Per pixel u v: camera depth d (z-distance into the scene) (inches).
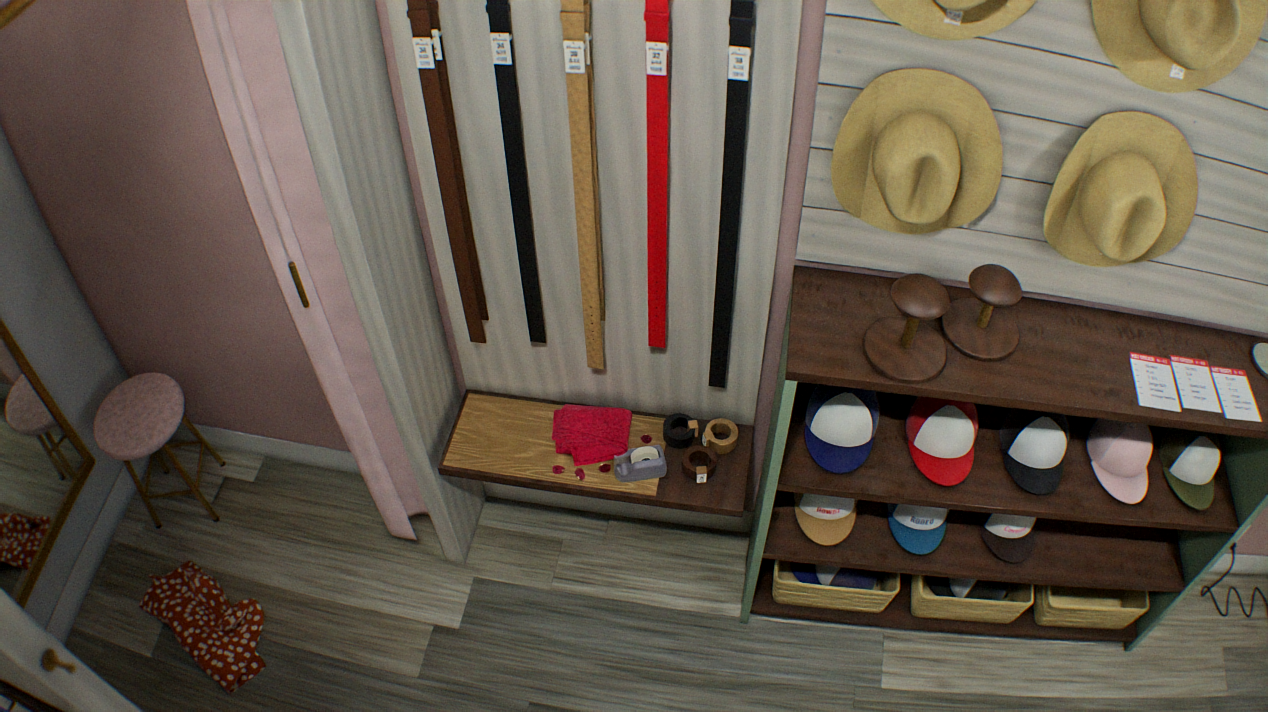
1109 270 65.61
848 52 56.79
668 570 102.50
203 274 87.58
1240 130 52.52
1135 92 53.19
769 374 84.14
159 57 66.29
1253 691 85.15
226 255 84.65
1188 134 54.30
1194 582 78.06
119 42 65.30
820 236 69.55
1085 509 72.69
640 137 65.62
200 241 83.68
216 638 93.08
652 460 83.65
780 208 68.32
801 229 69.39
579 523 106.96
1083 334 67.12
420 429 83.76
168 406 96.40
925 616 92.41
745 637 96.51
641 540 105.26
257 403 104.51
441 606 99.54
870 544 85.32
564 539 105.50
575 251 75.62
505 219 74.17
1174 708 85.61
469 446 87.88
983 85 56.24
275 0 49.95
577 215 68.58
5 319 80.83
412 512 100.87
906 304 60.66
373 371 81.68
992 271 63.44
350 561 103.38
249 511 107.97
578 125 62.19
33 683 34.10
